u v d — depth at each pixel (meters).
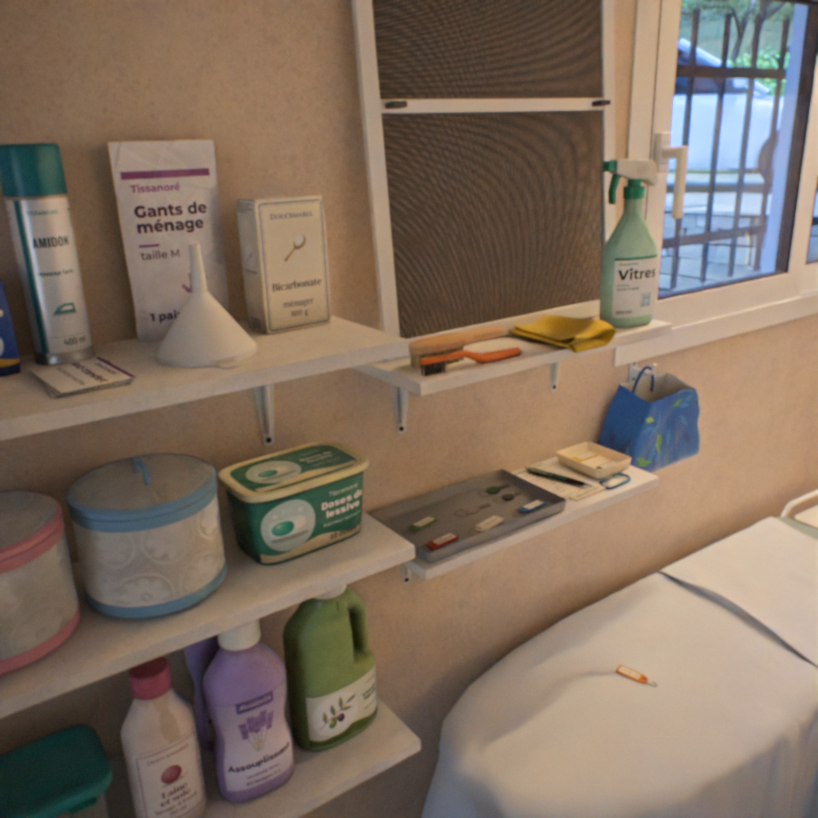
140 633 0.845
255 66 0.972
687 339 1.632
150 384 0.775
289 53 0.992
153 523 0.828
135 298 0.928
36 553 0.776
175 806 0.960
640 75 1.354
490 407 1.360
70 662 0.801
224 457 1.086
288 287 0.963
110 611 0.862
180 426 1.037
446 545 1.166
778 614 1.542
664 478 1.726
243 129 0.983
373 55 1.023
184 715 0.944
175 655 1.122
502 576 1.494
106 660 0.802
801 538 1.826
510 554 1.491
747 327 1.751
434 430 1.298
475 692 1.344
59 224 0.822
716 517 1.898
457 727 1.264
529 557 1.526
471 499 1.317
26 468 0.937
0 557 0.745
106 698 1.077
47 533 0.788
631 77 1.349
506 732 1.255
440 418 1.299
